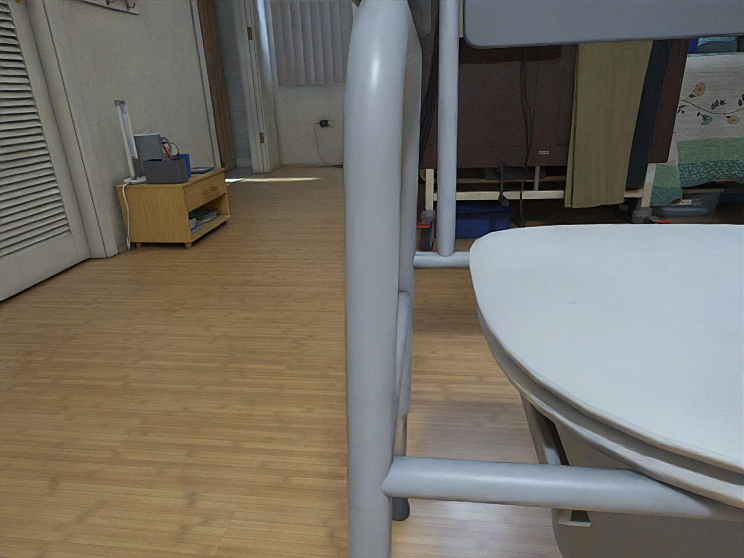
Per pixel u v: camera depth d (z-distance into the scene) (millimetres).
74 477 853
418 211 2582
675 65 1631
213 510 774
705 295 334
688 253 414
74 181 1910
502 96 1720
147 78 2300
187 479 838
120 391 1099
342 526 736
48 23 1705
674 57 1622
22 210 1697
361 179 194
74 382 1142
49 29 1710
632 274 375
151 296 1619
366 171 193
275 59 4013
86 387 1120
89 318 1474
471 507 759
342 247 2042
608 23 507
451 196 551
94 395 1088
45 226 1793
